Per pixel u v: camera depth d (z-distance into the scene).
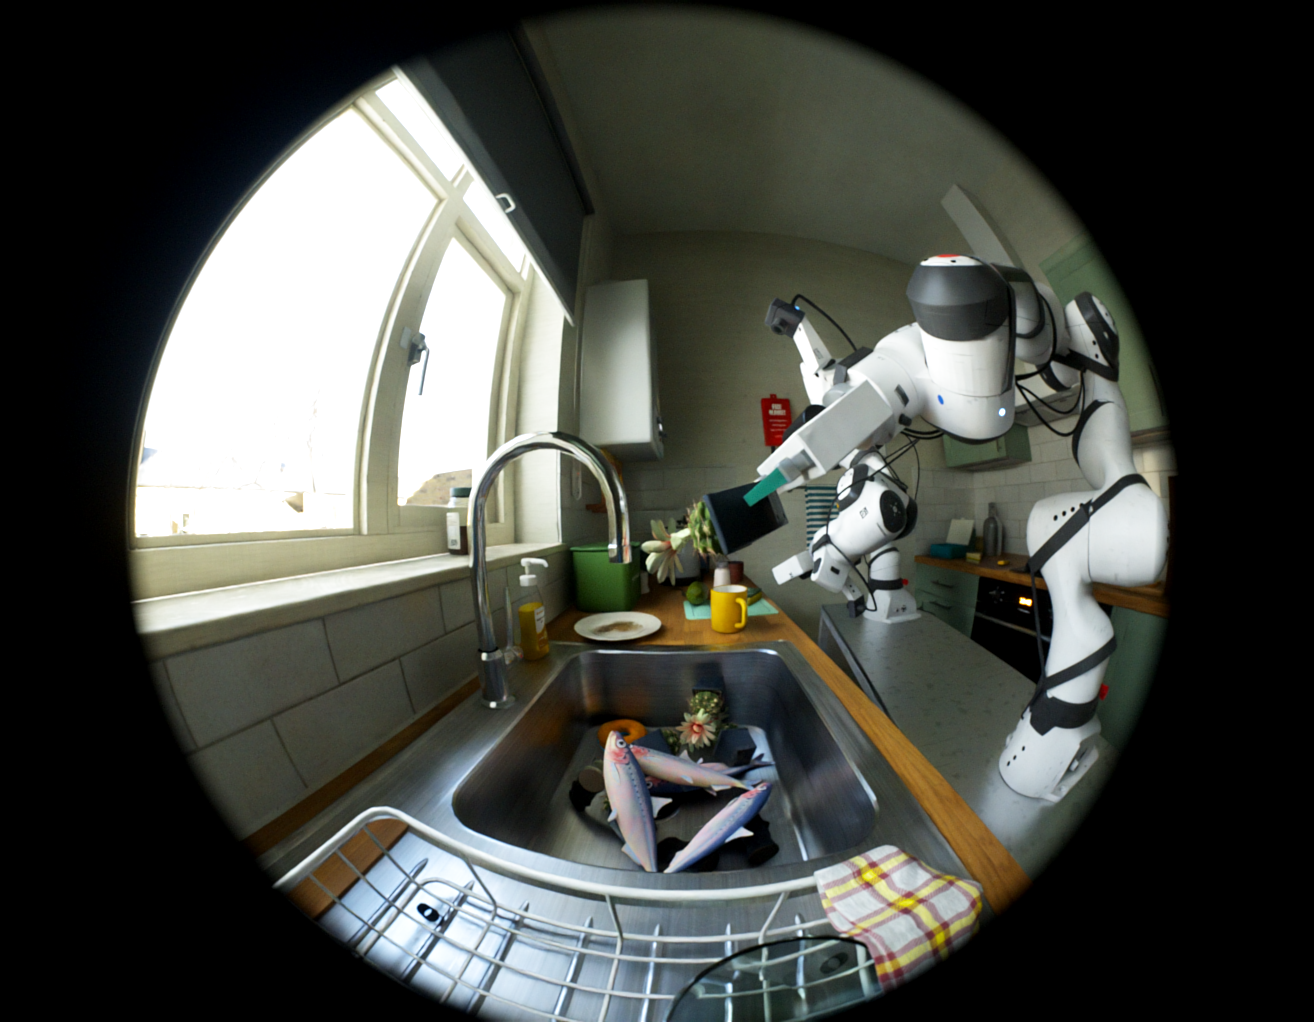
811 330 0.259
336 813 0.092
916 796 0.141
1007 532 1.063
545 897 0.102
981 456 1.049
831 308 1.438
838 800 0.211
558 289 0.769
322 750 0.137
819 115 0.433
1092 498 0.106
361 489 0.380
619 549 0.339
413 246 0.364
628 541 0.346
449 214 0.400
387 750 0.212
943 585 1.128
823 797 0.242
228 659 0.068
